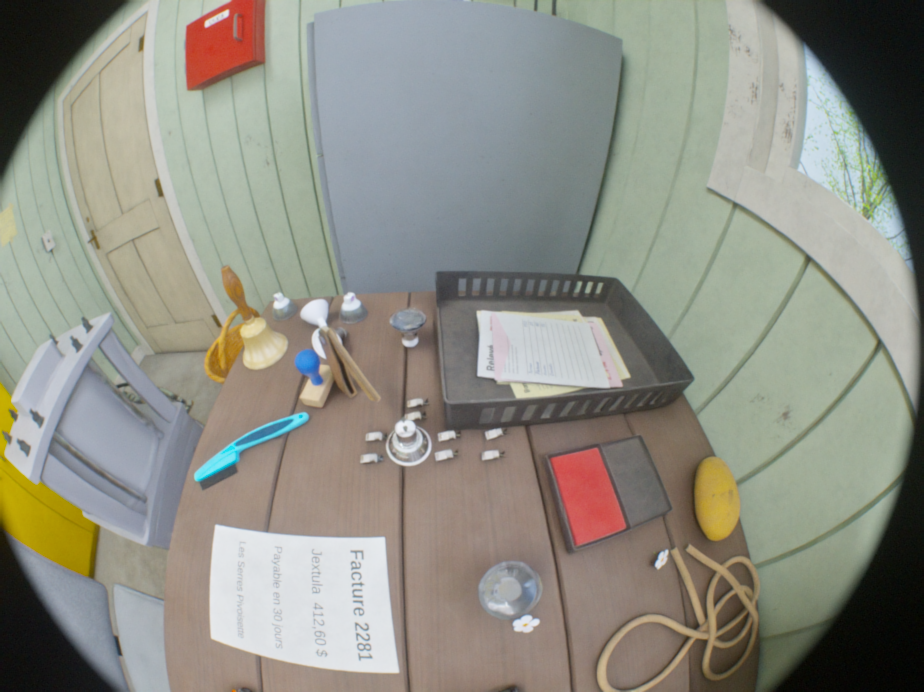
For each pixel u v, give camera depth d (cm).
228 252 99.4
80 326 31.3
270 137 69.5
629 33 23.5
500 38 28.9
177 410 57.8
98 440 28.2
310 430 30.9
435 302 49.1
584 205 54.8
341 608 17.4
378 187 50.9
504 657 14.5
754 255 20.8
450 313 46.3
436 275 43.5
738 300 25.0
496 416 29.5
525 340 41.0
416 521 24.3
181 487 50.5
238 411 31.9
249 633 13.3
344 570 20.1
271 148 72.5
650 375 37.1
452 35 28.6
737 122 14.8
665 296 40.7
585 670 12.1
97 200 55.2
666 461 27.4
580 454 27.8
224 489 24.1
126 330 117.6
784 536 11.5
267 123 65.2
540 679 12.2
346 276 65.8
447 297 47.8
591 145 44.3
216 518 21.5
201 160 67.2
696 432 29.8
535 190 52.7
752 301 22.5
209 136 61.7
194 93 45.6
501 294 48.2
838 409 8.5
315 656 13.3
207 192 77.7
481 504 25.6
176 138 56.0
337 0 35.2
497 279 45.8
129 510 30.1
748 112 12.0
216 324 127.1
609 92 34.8
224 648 11.0
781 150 11.5
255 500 24.0
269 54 45.5
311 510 24.2
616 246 53.7
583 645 14.2
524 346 40.1
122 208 66.4
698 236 30.7
